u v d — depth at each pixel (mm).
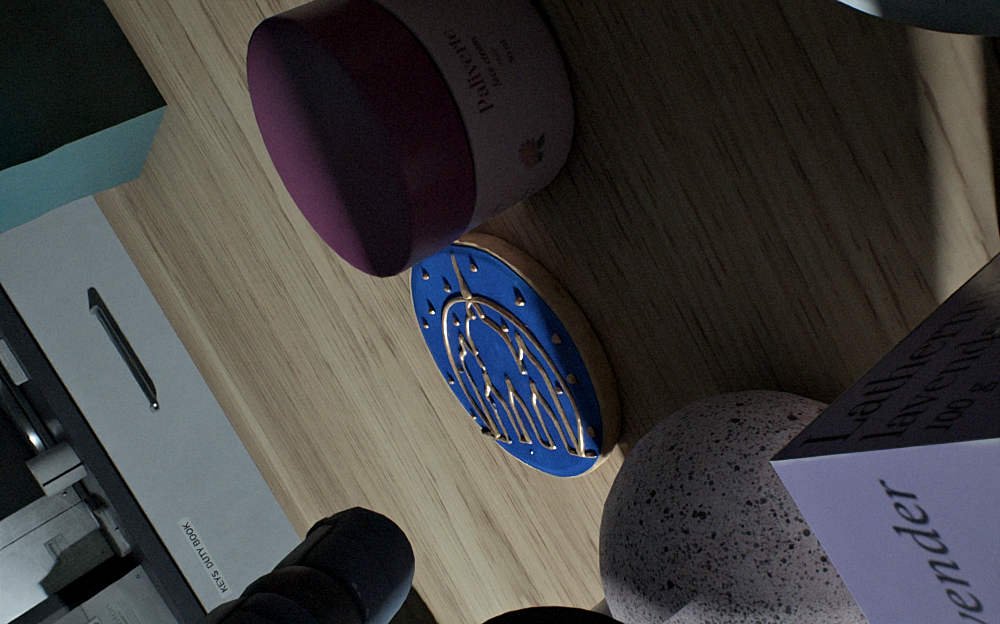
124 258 1337
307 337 424
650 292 217
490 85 188
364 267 213
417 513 427
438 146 182
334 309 380
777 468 116
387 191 186
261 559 1371
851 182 160
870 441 105
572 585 334
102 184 488
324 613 122
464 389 302
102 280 1319
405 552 145
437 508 403
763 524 151
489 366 282
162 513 1316
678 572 158
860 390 122
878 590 113
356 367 394
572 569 327
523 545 350
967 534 98
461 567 417
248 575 1360
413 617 523
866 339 175
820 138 160
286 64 192
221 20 325
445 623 480
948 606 105
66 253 1302
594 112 201
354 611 127
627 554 168
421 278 288
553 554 333
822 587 149
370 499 474
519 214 243
